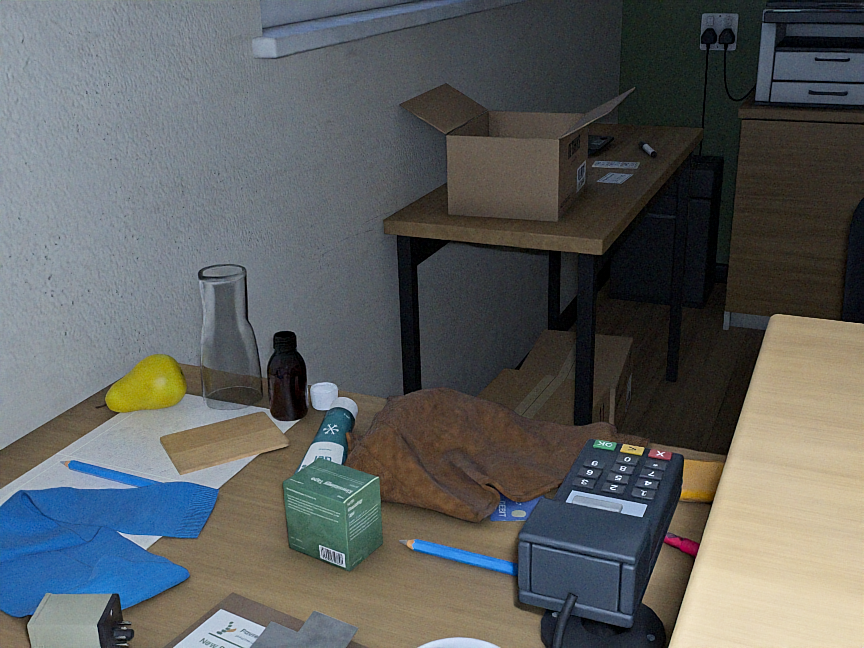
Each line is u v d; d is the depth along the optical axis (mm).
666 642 777
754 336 3233
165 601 843
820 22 2834
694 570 309
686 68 3505
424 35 2009
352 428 1089
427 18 1917
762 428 392
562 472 1010
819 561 310
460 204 1918
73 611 756
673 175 2476
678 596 830
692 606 291
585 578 662
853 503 340
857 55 2880
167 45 1284
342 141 1748
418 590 847
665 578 853
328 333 1789
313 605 832
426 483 947
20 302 1108
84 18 1144
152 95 1269
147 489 1000
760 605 290
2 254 1076
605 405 2351
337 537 866
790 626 281
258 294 1558
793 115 2952
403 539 919
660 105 3587
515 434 1071
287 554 902
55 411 1180
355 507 864
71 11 1124
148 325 1319
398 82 1926
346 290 1833
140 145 1260
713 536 324
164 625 814
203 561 896
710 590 298
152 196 1294
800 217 3049
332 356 1815
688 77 3513
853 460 367
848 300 1528
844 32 3162
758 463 367
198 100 1358
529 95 2679
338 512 855
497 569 865
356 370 1914
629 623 662
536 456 1041
